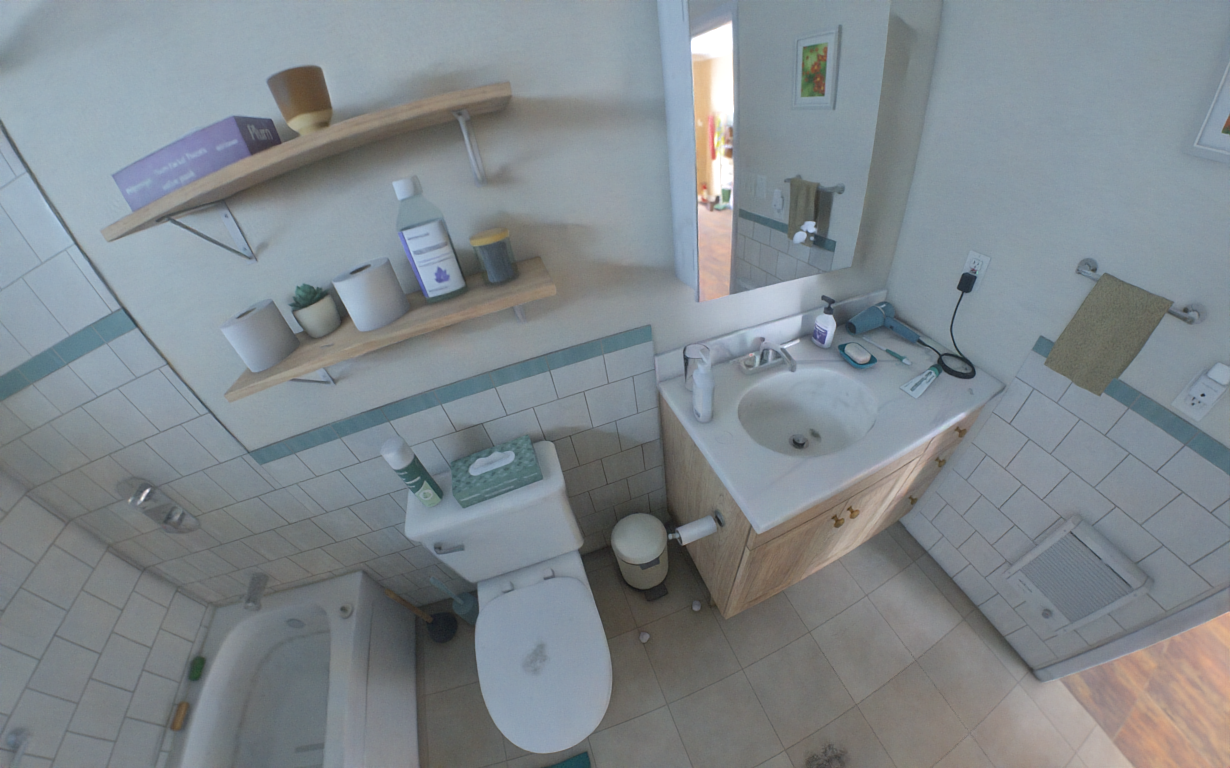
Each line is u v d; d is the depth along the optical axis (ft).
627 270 2.801
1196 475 1.414
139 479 2.045
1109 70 1.307
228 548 2.830
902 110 2.649
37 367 1.294
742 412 3.349
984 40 1.953
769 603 4.225
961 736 2.590
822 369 3.411
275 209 1.669
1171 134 1.142
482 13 1.506
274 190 1.611
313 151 1.268
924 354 3.392
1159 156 1.253
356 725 2.531
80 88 0.830
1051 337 2.367
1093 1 1.181
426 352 2.599
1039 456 2.661
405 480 2.638
